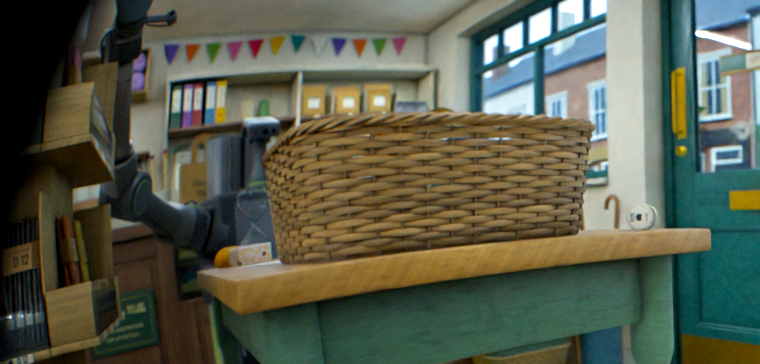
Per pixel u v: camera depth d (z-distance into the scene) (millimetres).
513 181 598
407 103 1186
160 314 1623
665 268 768
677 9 2636
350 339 510
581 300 704
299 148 460
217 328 984
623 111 2803
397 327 545
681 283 2952
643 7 2609
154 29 2315
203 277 774
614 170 2916
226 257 888
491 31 3668
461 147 544
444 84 3948
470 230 577
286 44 3251
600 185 3002
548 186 632
